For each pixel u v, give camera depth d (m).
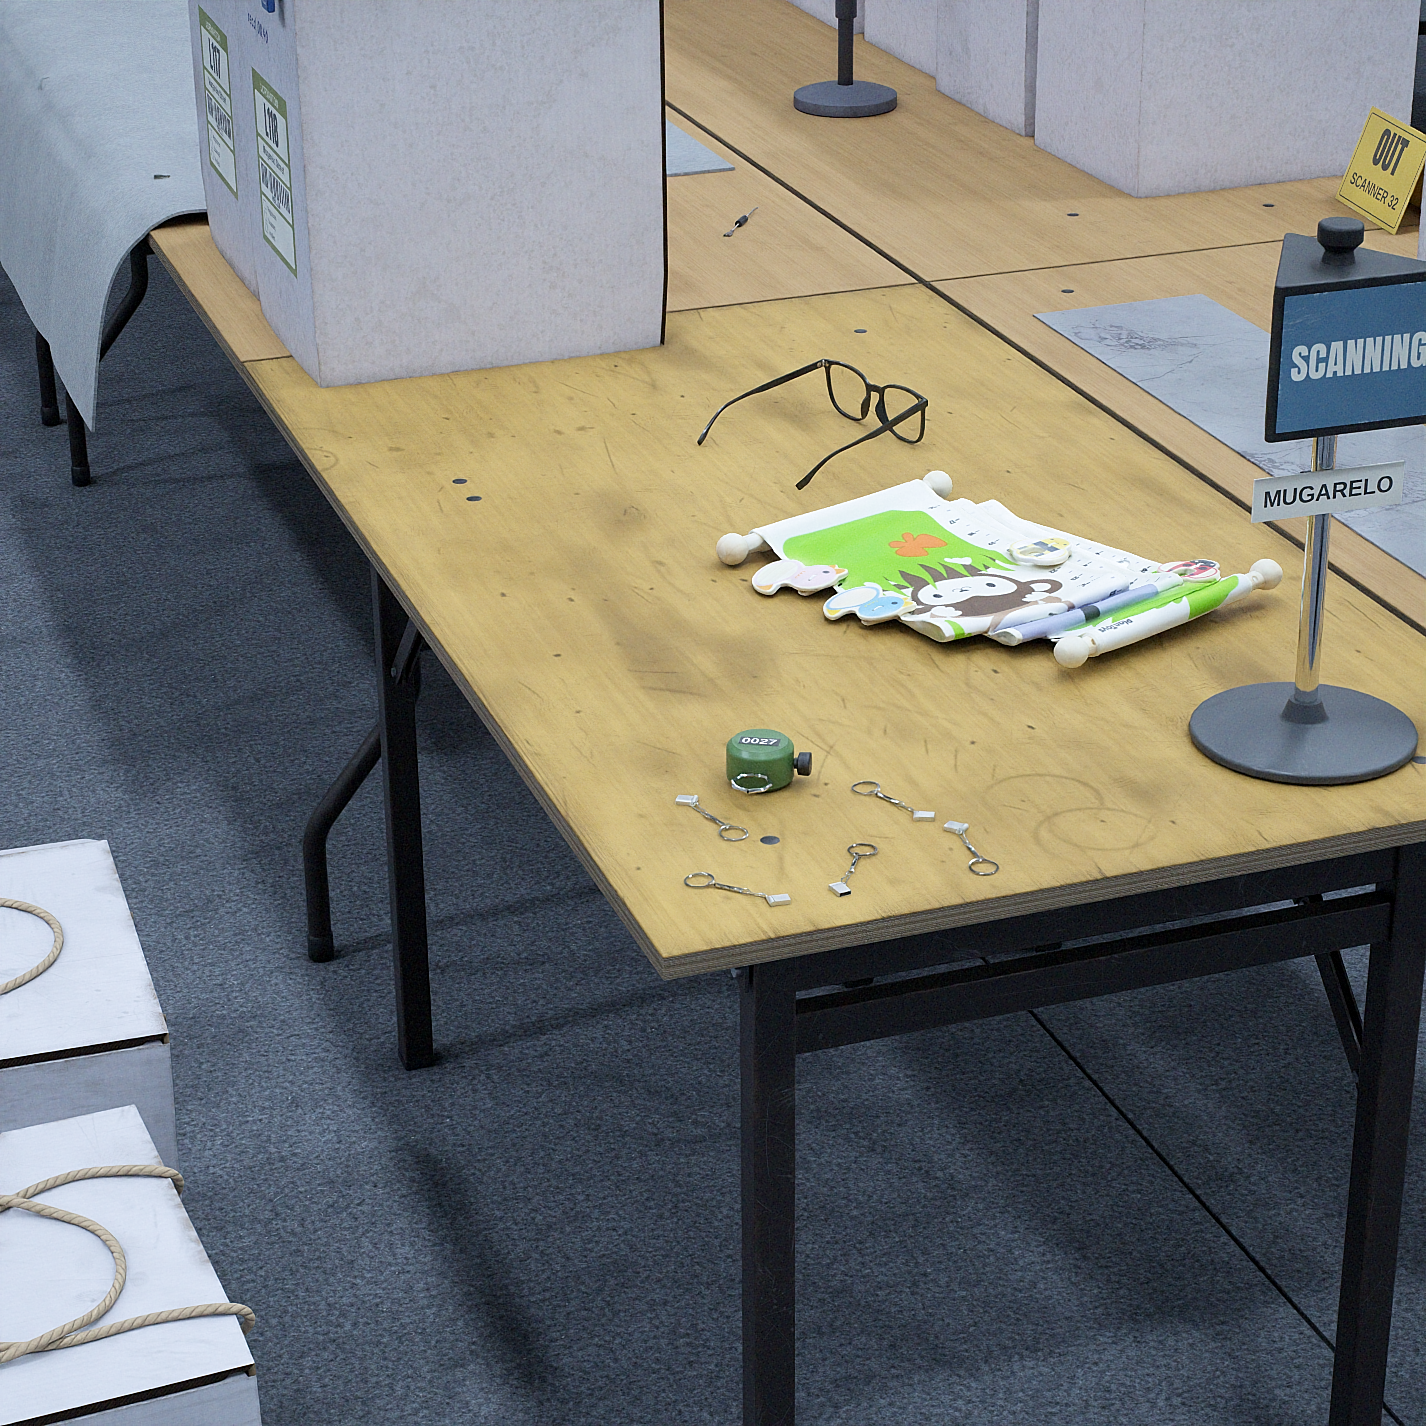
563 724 2.230
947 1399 2.701
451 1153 3.058
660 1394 2.711
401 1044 3.198
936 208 3.417
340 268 2.855
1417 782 2.133
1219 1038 3.239
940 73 3.878
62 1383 2.040
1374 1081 2.284
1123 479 2.662
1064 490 2.640
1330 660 2.318
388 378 2.913
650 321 2.983
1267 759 2.143
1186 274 3.189
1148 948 2.166
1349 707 2.212
